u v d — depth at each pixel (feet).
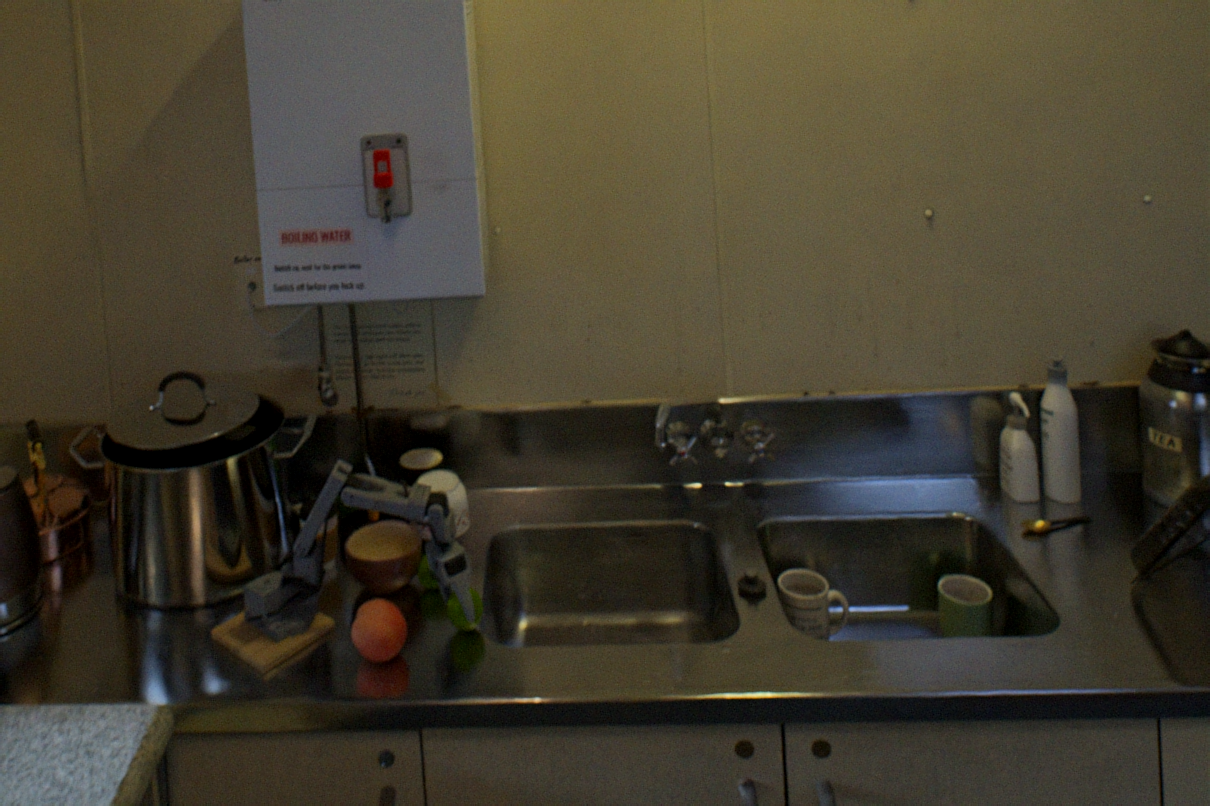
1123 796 4.738
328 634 5.444
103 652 5.425
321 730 5.005
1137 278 6.461
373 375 6.822
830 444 6.606
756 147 6.587
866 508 6.269
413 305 6.781
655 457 6.687
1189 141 6.399
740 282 6.635
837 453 6.605
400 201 6.060
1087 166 6.449
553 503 6.569
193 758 5.047
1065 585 5.426
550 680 4.989
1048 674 4.802
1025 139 6.468
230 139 6.826
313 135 6.113
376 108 6.079
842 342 6.608
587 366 6.731
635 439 6.690
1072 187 6.462
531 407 6.735
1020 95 6.458
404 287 6.118
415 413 6.783
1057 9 6.417
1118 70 6.409
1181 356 6.036
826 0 6.512
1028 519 6.039
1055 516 6.050
